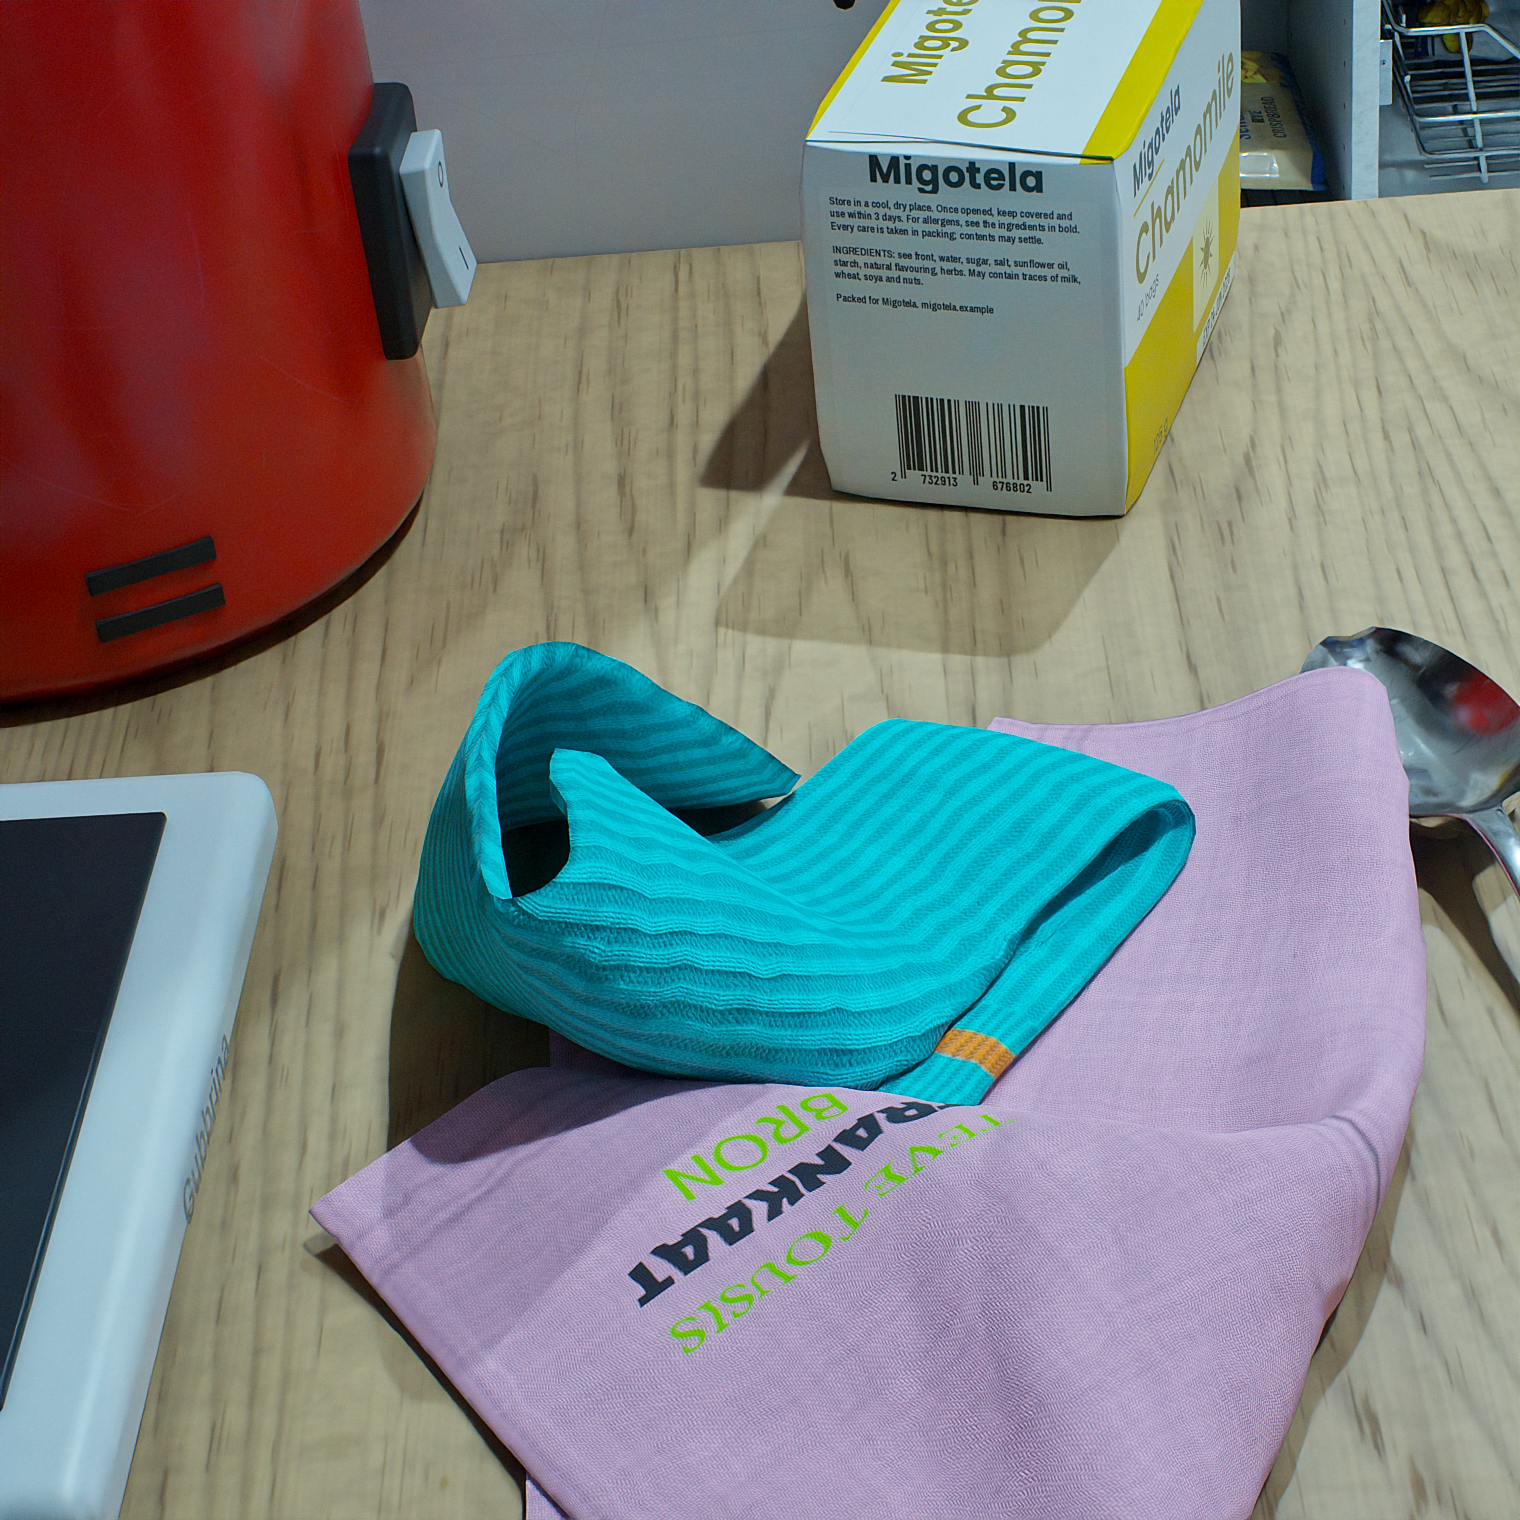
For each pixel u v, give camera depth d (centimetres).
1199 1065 55.9
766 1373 49.9
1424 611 67.9
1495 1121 55.5
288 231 65.7
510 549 71.5
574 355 78.3
